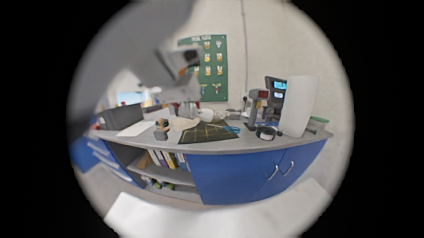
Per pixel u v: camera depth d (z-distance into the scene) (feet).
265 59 1.599
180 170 1.873
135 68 0.222
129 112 1.400
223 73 1.832
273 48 1.420
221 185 1.171
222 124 1.329
